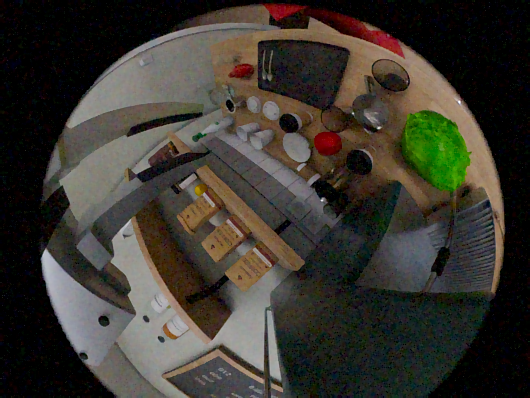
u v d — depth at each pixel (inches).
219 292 17.87
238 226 14.76
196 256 19.16
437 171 3.11
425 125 2.19
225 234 14.41
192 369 12.03
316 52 3.58
